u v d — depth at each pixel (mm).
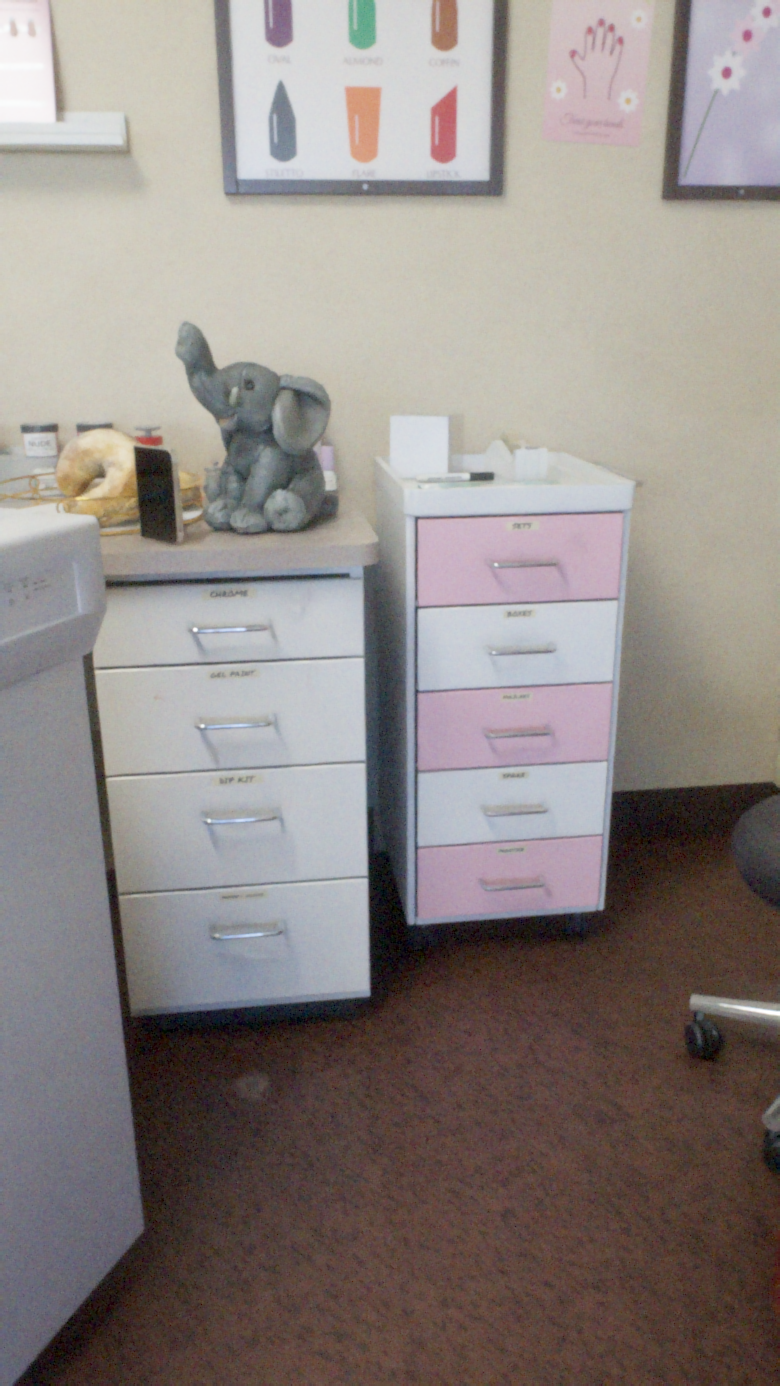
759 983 1749
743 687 2173
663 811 2241
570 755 1702
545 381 1919
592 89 1770
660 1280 1213
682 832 2260
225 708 1441
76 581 914
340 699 1457
